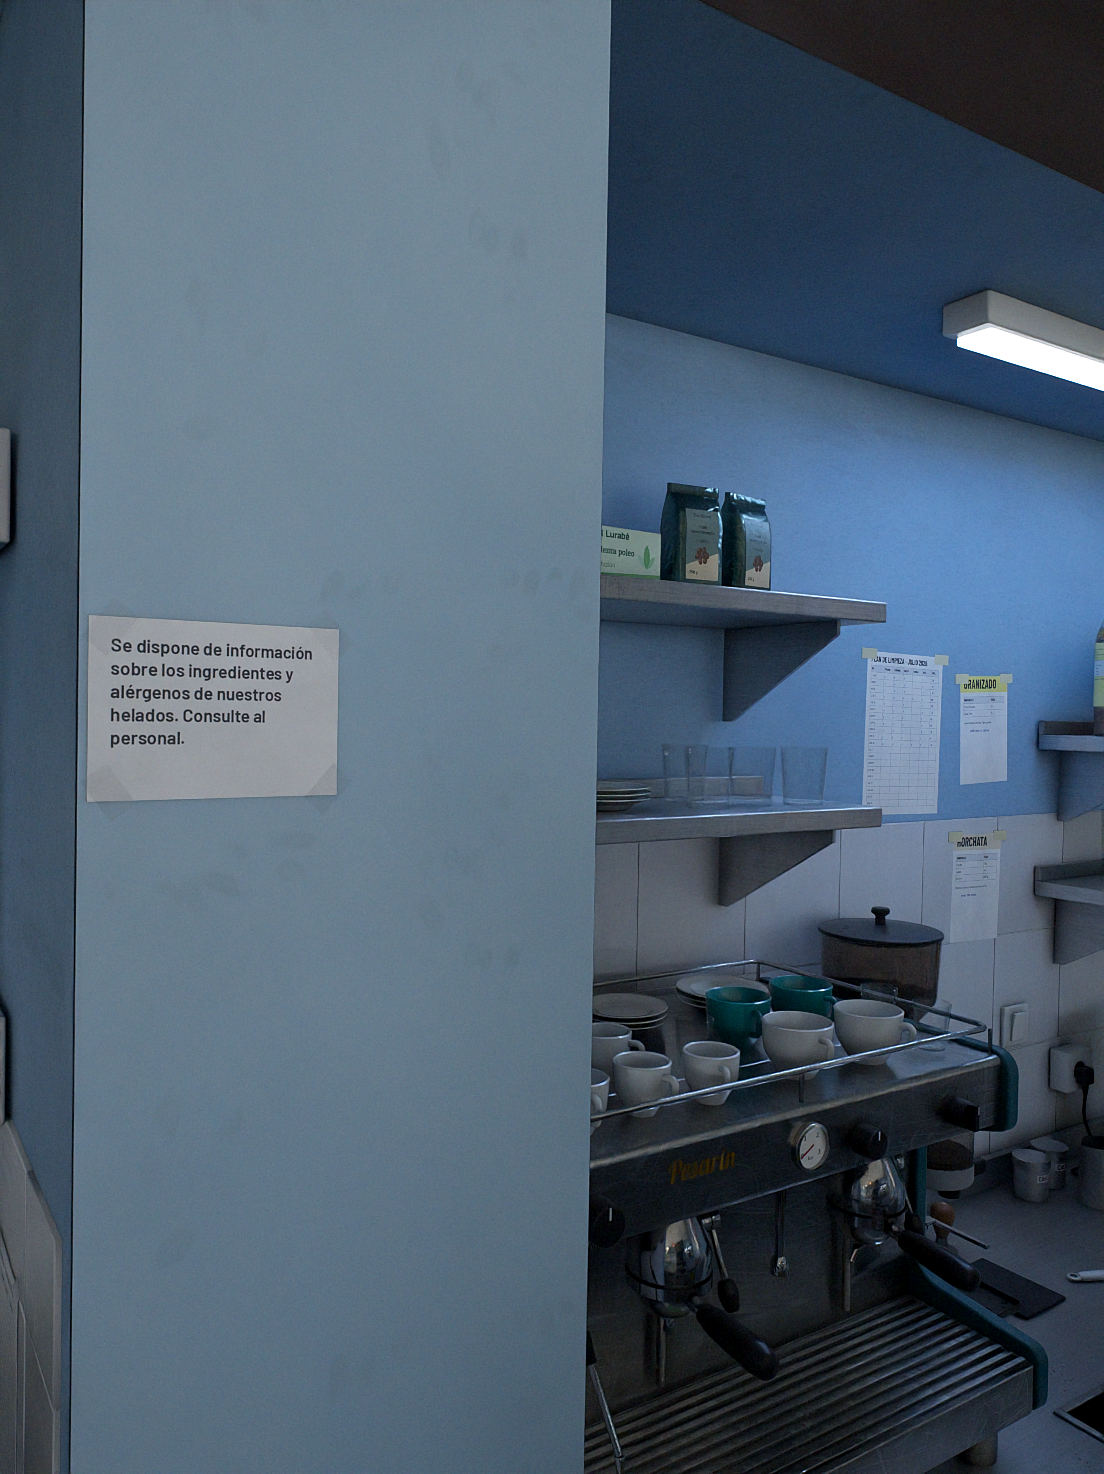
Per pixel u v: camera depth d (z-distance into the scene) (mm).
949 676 2105
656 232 1369
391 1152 762
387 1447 766
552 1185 836
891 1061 1378
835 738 1939
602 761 1665
